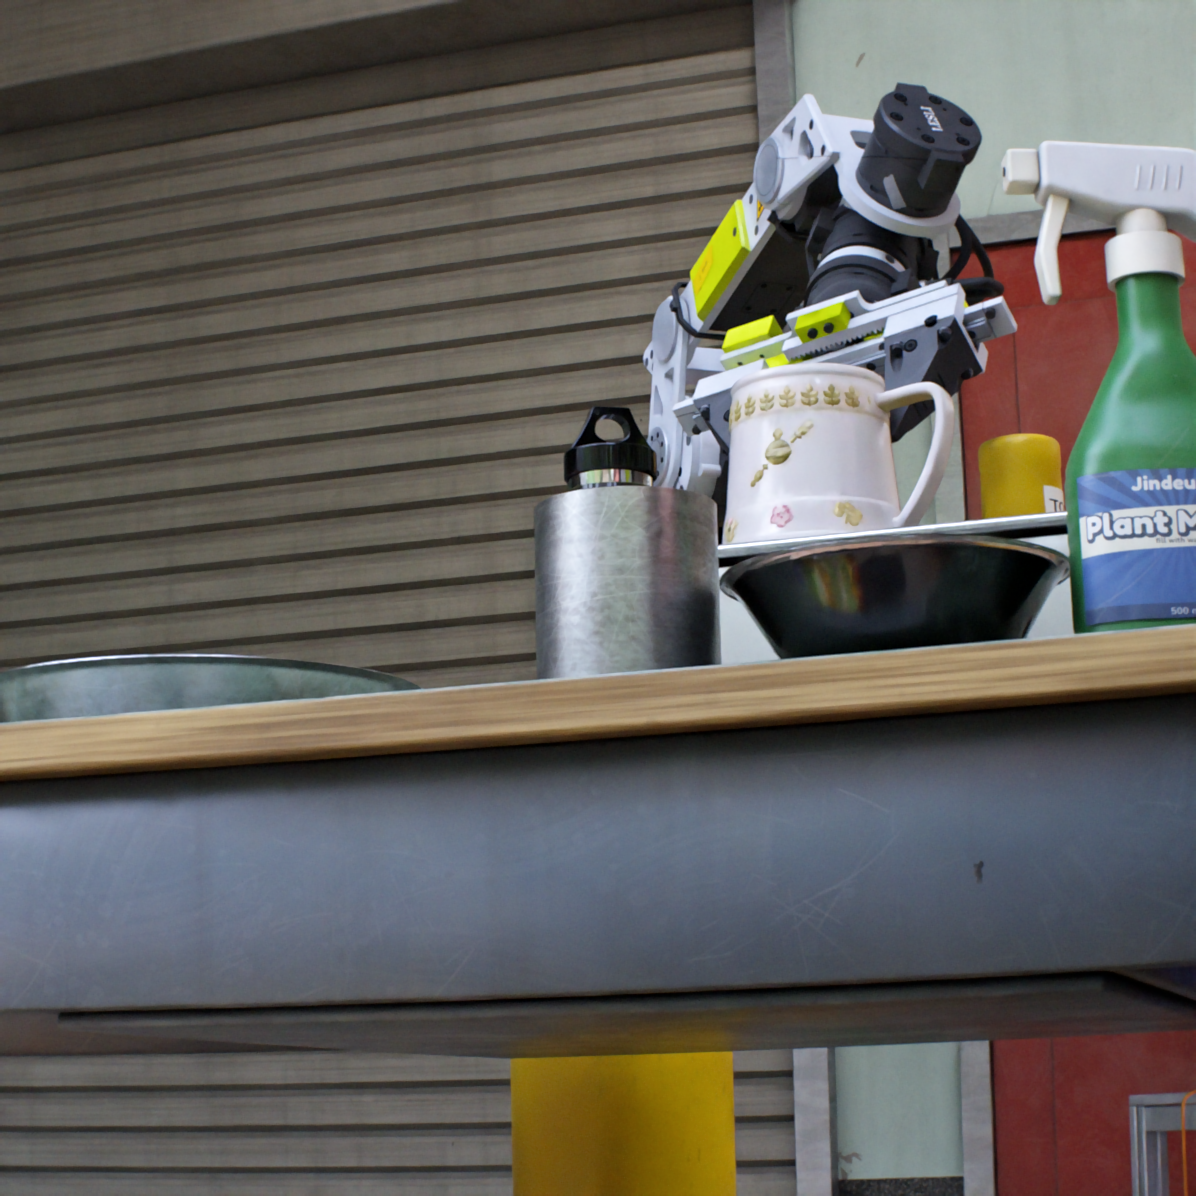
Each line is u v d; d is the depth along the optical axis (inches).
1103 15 172.08
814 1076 162.80
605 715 40.49
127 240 194.12
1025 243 169.43
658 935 40.23
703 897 40.11
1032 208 171.18
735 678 39.88
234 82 192.39
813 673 39.47
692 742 40.67
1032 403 166.93
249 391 187.75
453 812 41.81
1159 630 37.79
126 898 43.54
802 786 39.92
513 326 181.49
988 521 47.06
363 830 42.29
